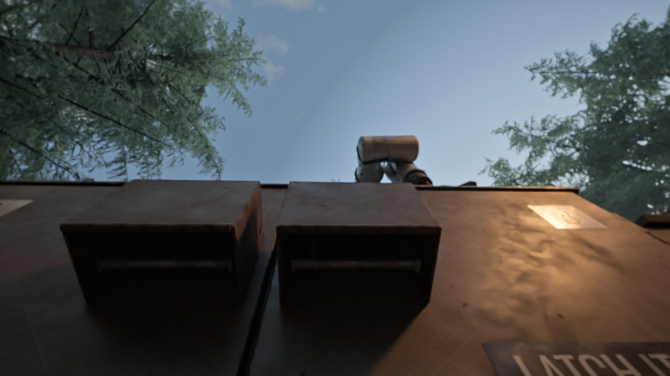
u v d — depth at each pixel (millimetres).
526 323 342
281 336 318
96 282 365
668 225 704
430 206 611
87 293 351
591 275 423
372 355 300
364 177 1223
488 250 473
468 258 453
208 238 473
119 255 385
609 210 13346
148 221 329
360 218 347
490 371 288
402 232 327
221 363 288
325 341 313
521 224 553
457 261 445
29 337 309
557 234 523
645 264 450
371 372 284
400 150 1137
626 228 549
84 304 351
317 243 479
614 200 13258
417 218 351
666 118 18187
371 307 358
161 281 390
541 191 703
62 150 4361
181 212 349
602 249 484
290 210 361
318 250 461
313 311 350
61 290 370
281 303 360
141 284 384
